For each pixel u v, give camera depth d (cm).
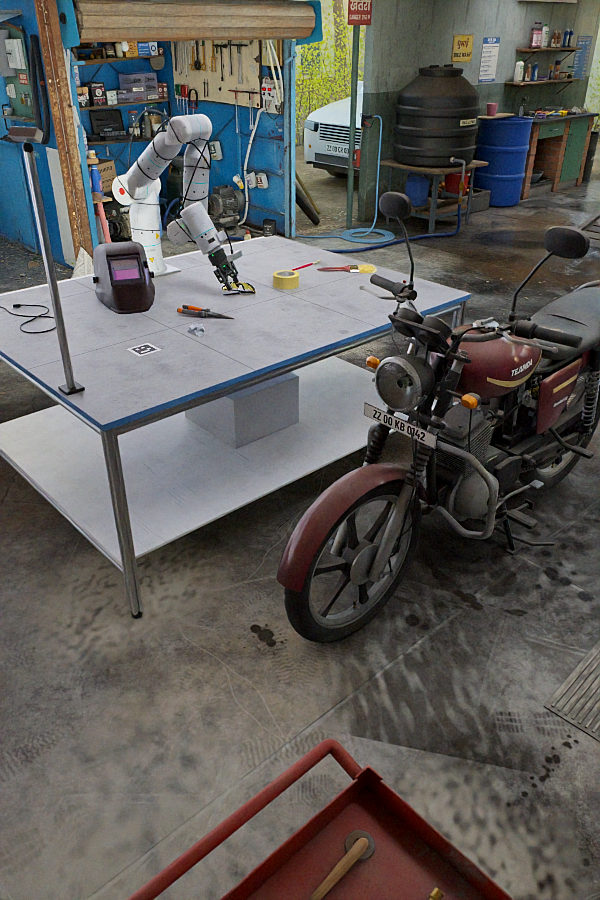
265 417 302.7
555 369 256.8
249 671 225.5
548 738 204.7
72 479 278.0
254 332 264.4
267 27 545.8
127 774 194.5
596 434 356.6
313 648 233.9
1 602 252.0
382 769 196.0
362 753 200.3
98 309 285.1
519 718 210.5
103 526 252.1
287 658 230.2
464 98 641.8
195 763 197.4
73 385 221.0
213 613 247.6
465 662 228.9
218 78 673.6
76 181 494.8
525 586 260.0
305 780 193.1
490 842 178.6
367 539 225.4
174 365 238.6
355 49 632.5
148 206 310.9
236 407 288.9
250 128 657.9
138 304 282.5
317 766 196.7
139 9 476.4
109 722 208.9
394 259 620.8
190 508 261.6
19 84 539.4
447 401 207.7
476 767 196.6
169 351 248.8
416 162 671.5
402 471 218.6
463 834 180.3
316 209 761.1
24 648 233.5
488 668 226.8
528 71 803.7
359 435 308.4
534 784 192.2
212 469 284.6
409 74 698.1
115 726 207.7
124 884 169.6
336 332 264.6
